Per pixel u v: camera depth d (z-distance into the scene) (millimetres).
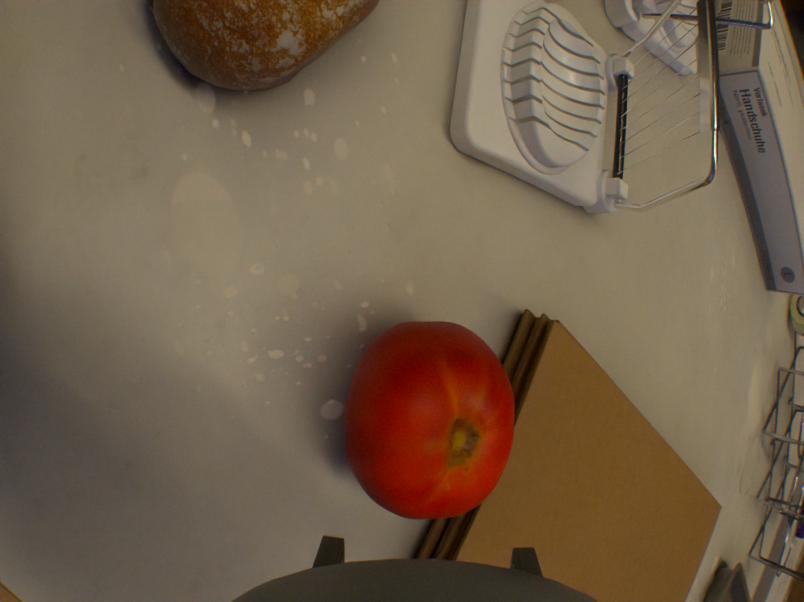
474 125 201
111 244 154
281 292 185
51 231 142
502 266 230
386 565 56
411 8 200
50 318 144
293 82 180
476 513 201
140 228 159
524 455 210
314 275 190
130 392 160
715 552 405
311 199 187
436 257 213
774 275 381
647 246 284
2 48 123
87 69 143
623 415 243
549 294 245
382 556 212
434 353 159
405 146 203
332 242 192
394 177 202
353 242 196
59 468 147
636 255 278
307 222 187
